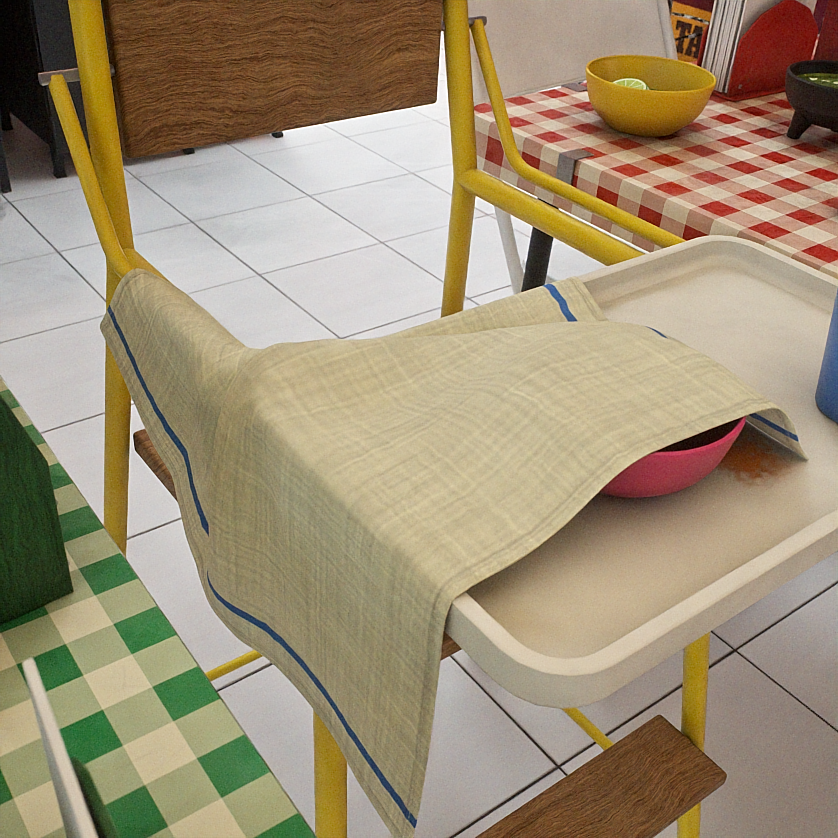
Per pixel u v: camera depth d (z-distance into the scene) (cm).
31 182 269.1
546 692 37.2
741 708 134.2
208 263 234.9
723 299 65.2
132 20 64.8
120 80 66.3
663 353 49.6
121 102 67.1
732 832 118.8
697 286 66.5
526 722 130.5
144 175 277.1
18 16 260.1
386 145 306.3
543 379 47.0
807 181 89.5
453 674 136.5
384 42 77.1
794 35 110.0
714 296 65.5
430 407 49.2
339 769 61.2
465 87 82.0
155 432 65.6
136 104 67.7
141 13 64.9
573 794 83.8
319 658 51.8
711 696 135.6
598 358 48.9
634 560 44.0
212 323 59.1
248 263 235.7
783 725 132.2
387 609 43.3
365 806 119.2
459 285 93.2
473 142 84.5
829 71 100.5
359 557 44.0
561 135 96.5
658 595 42.3
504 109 82.7
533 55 138.7
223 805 35.5
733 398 46.7
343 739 51.8
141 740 37.5
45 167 278.3
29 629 41.7
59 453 172.4
